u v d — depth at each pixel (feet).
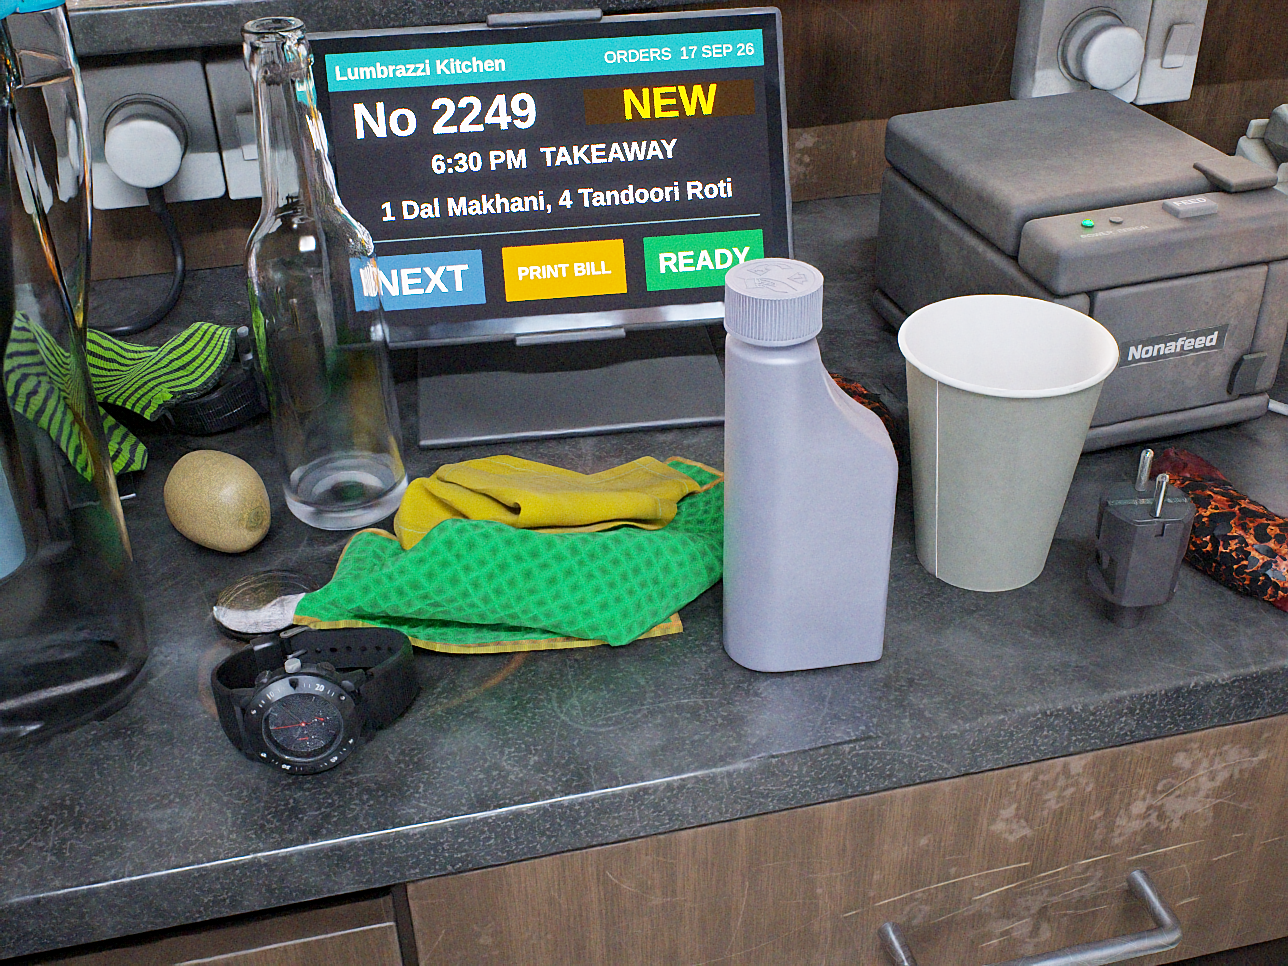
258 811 1.762
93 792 1.795
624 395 2.571
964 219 2.416
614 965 1.981
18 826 1.750
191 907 1.720
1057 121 2.574
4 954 1.691
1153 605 1.964
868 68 3.230
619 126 2.476
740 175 2.509
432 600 1.947
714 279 2.531
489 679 1.959
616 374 2.637
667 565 2.020
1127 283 2.214
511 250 2.485
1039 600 2.079
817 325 1.706
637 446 2.461
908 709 1.890
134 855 1.706
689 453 2.438
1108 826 2.070
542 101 2.455
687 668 1.969
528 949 1.922
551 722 1.884
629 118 2.474
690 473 2.360
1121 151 2.440
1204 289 2.262
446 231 2.471
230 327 2.592
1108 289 2.218
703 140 2.494
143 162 2.754
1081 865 2.104
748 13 2.474
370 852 1.740
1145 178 2.335
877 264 2.773
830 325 2.828
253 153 2.893
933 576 2.133
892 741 1.851
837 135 3.299
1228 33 3.392
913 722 1.869
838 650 1.943
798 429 1.744
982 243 2.384
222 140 2.875
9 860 1.704
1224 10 3.358
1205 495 2.146
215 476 2.134
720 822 1.882
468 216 2.470
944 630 2.026
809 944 2.055
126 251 3.061
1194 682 1.929
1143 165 2.384
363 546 2.178
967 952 2.152
